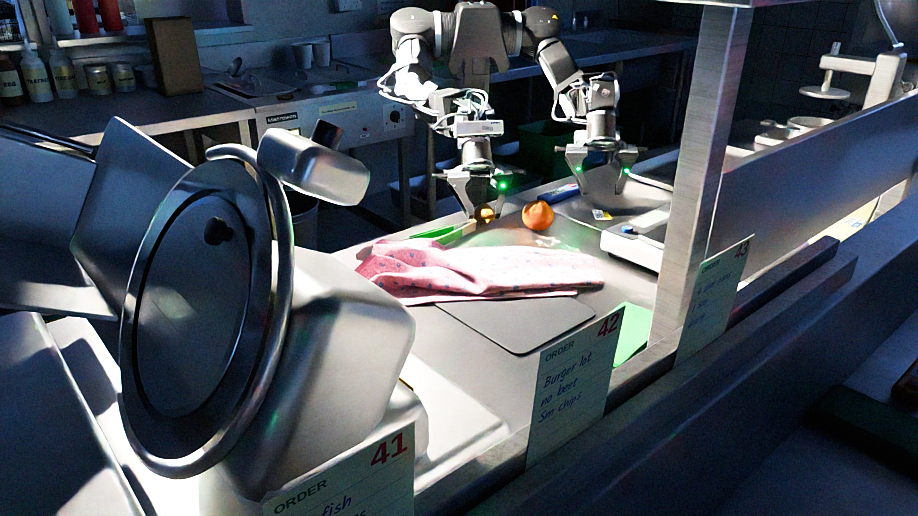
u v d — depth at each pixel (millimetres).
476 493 369
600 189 1361
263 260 464
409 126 2427
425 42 1466
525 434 400
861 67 1499
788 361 585
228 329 476
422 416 540
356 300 467
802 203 698
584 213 1242
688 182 540
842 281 648
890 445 656
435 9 3080
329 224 2873
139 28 2339
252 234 481
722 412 512
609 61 2982
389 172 3241
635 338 829
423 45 1457
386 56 2857
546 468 388
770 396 586
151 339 557
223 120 1940
